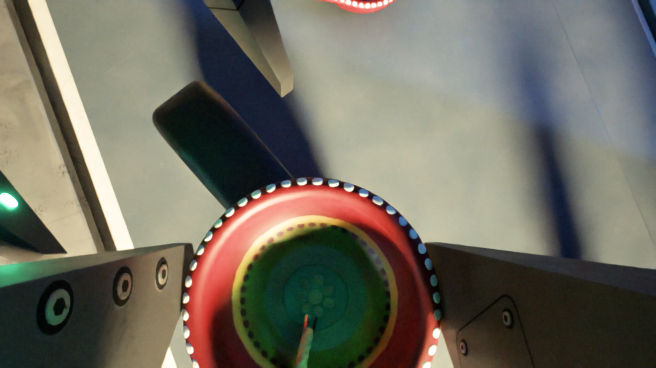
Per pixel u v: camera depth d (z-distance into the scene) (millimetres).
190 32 296
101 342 72
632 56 348
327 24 312
